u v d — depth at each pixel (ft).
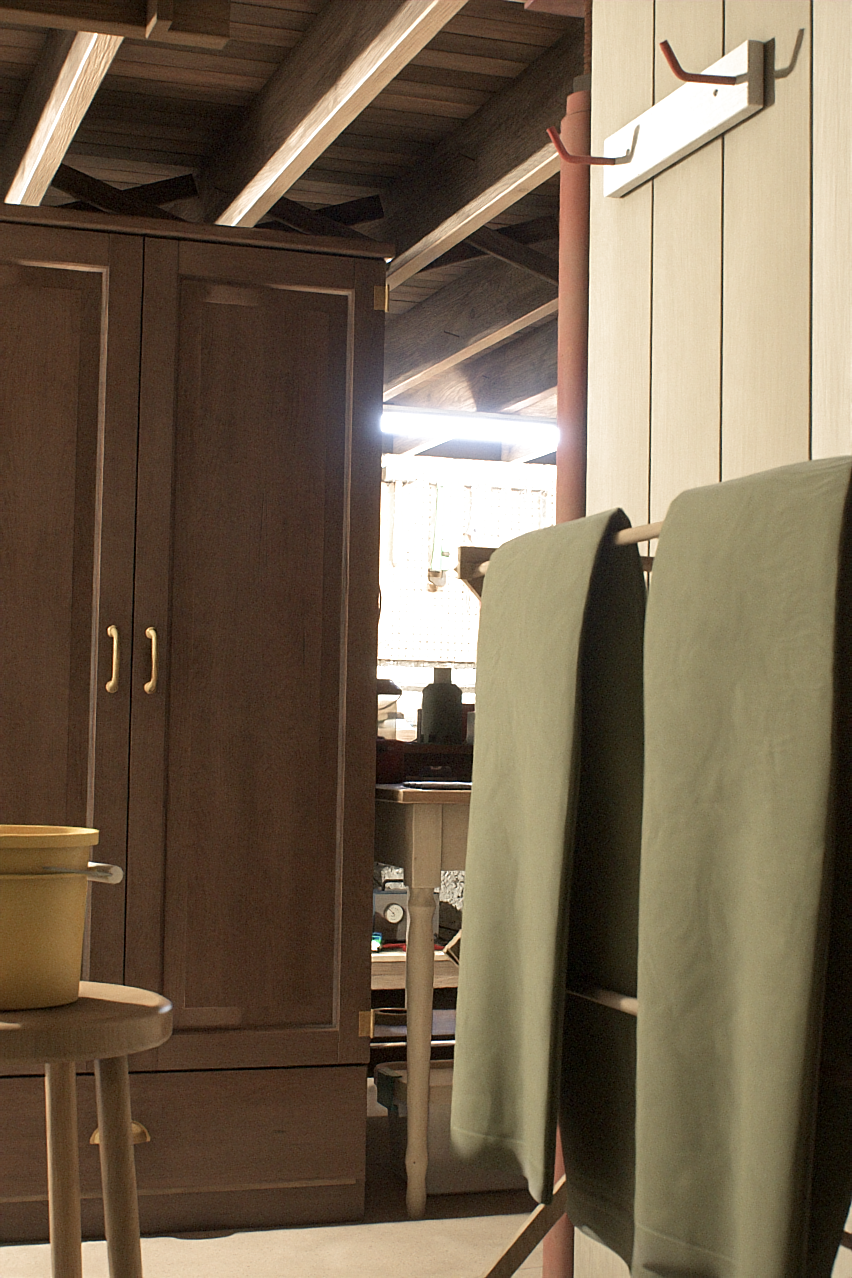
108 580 10.809
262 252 11.185
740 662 3.671
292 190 13.450
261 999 10.991
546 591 4.621
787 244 6.139
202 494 11.010
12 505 10.657
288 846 11.083
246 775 11.021
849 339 5.757
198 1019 10.883
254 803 11.029
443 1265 10.289
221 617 11.014
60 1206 6.199
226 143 12.217
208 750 10.956
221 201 12.312
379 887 21.317
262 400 11.150
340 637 11.262
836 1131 3.569
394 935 20.383
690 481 6.749
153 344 10.951
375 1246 10.650
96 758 10.743
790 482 3.592
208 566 11.003
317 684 11.182
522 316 14.500
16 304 10.712
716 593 3.766
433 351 16.477
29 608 10.663
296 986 11.061
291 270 11.237
